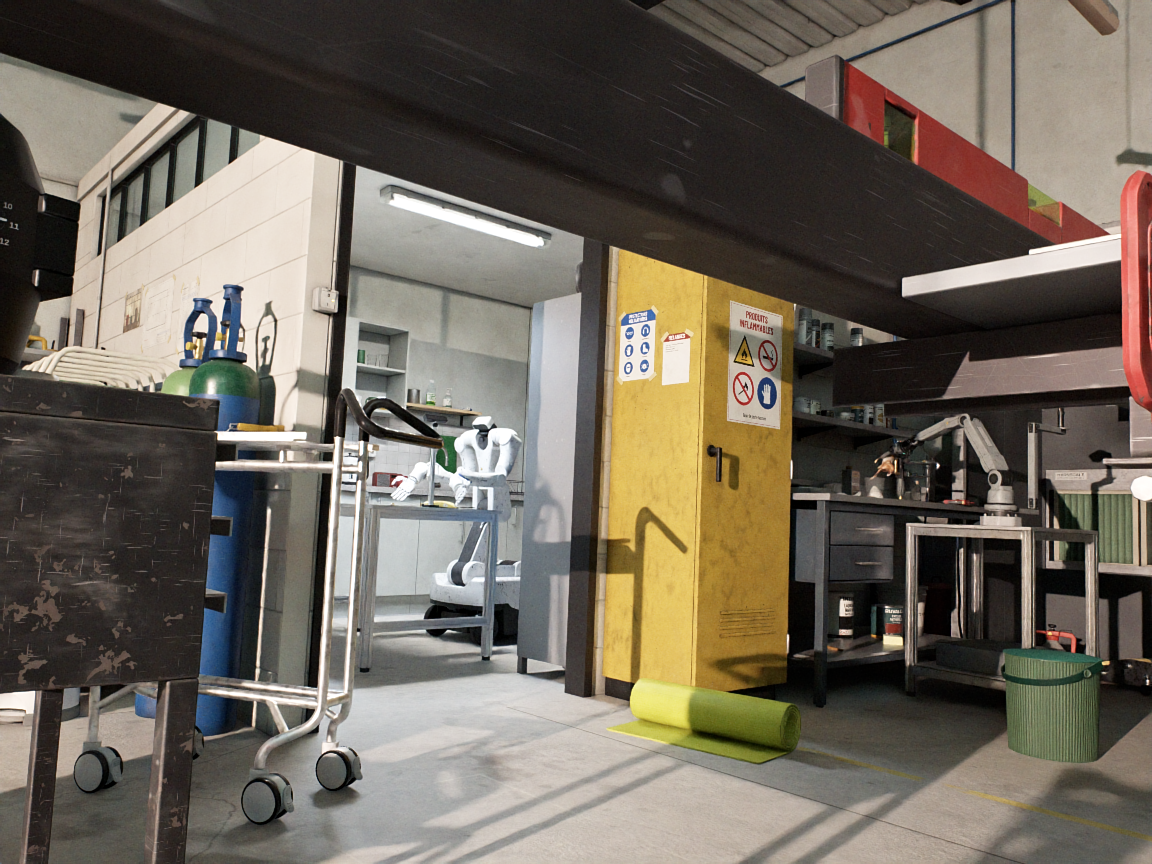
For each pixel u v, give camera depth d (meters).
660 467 3.757
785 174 0.465
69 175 5.693
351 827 2.145
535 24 0.358
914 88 7.532
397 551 6.465
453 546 6.778
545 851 2.044
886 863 2.060
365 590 4.236
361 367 6.726
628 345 3.966
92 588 0.822
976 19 7.180
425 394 7.349
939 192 0.573
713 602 3.609
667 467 3.728
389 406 2.432
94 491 0.827
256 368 3.326
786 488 3.959
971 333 0.613
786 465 3.965
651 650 3.702
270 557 3.083
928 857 2.109
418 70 0.321
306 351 3.074
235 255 3.592
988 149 7.010
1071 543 5.997
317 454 3.086
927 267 0.559
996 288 0.505
